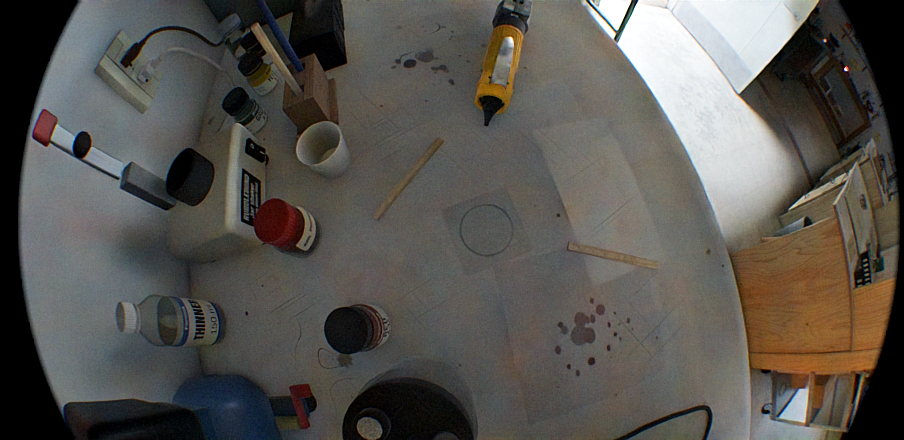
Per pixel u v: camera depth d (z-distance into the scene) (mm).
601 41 358
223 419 130
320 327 255
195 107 327
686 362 233
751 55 1136
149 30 179
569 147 303
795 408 741
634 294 258
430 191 291
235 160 231
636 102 324
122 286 156
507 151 303
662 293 256
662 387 227
